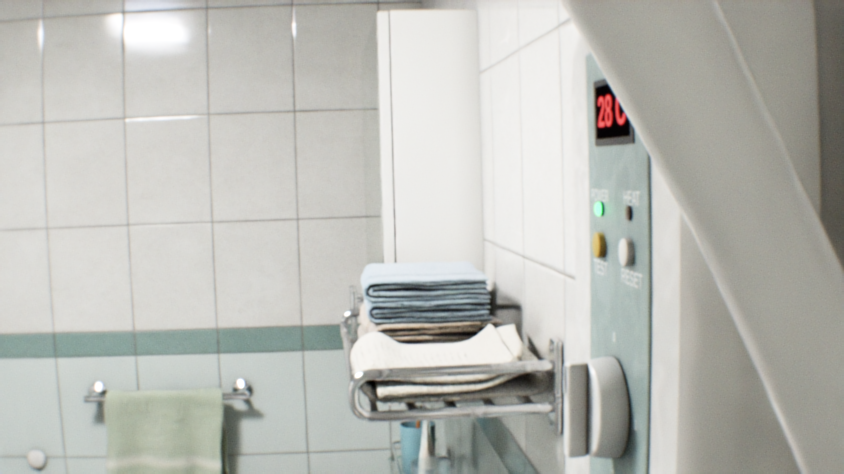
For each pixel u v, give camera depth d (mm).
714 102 174
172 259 2207
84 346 2204
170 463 2153
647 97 178
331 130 2218
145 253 2200
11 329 2183
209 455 2166
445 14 1424
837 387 182
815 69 382
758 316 184
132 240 2195
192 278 2216
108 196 2181
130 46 2157
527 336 1155
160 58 2166
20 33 2128
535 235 1093
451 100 1436
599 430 473
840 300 181
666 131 179
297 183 2221
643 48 174
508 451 1300
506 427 1311
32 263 2176
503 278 1302
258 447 2263
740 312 188
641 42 174
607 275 507
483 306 1174
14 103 2141
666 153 182
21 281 2176
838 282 182
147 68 2165
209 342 2231
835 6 386
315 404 2267
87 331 2202
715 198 179
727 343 391
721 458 396
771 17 379
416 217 1445
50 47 2138
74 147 2164
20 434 2205
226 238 2216
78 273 2189
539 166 1060
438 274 1228
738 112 175
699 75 173
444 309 1186
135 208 2189
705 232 185
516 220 1200
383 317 1180
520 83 1142
